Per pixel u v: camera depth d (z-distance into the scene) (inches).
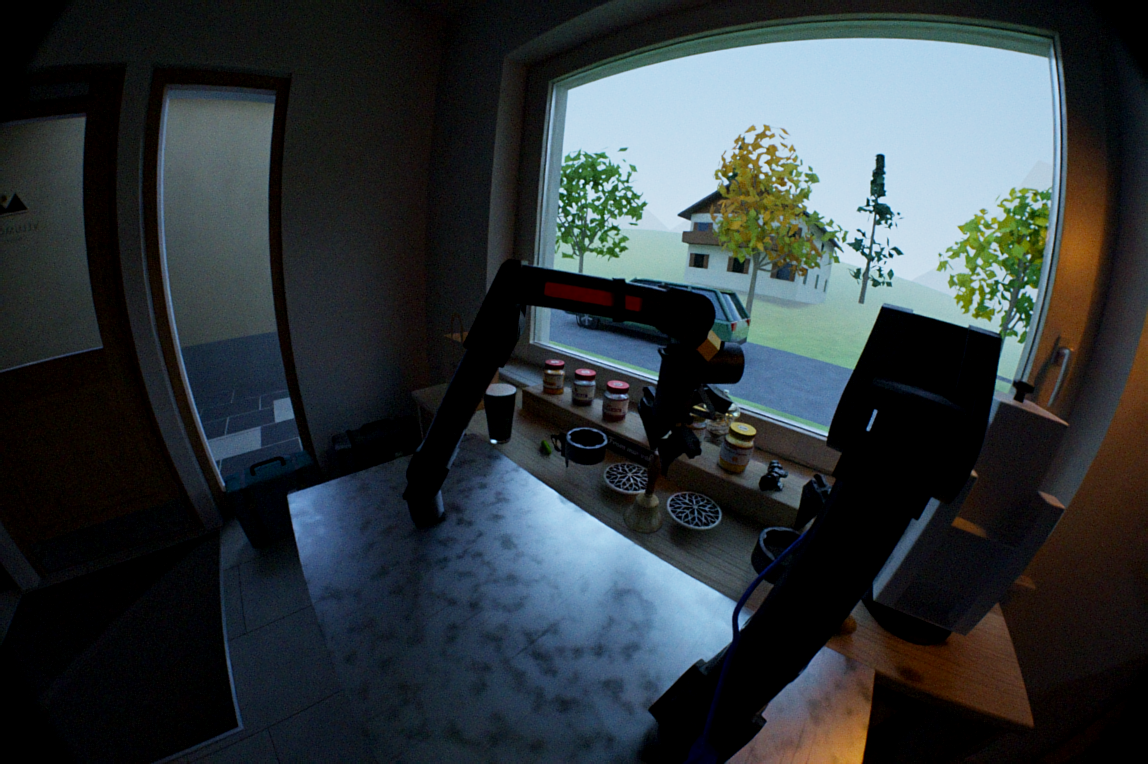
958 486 4.19
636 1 26.03
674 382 17.29
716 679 7.32
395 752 7.25
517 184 50.54
